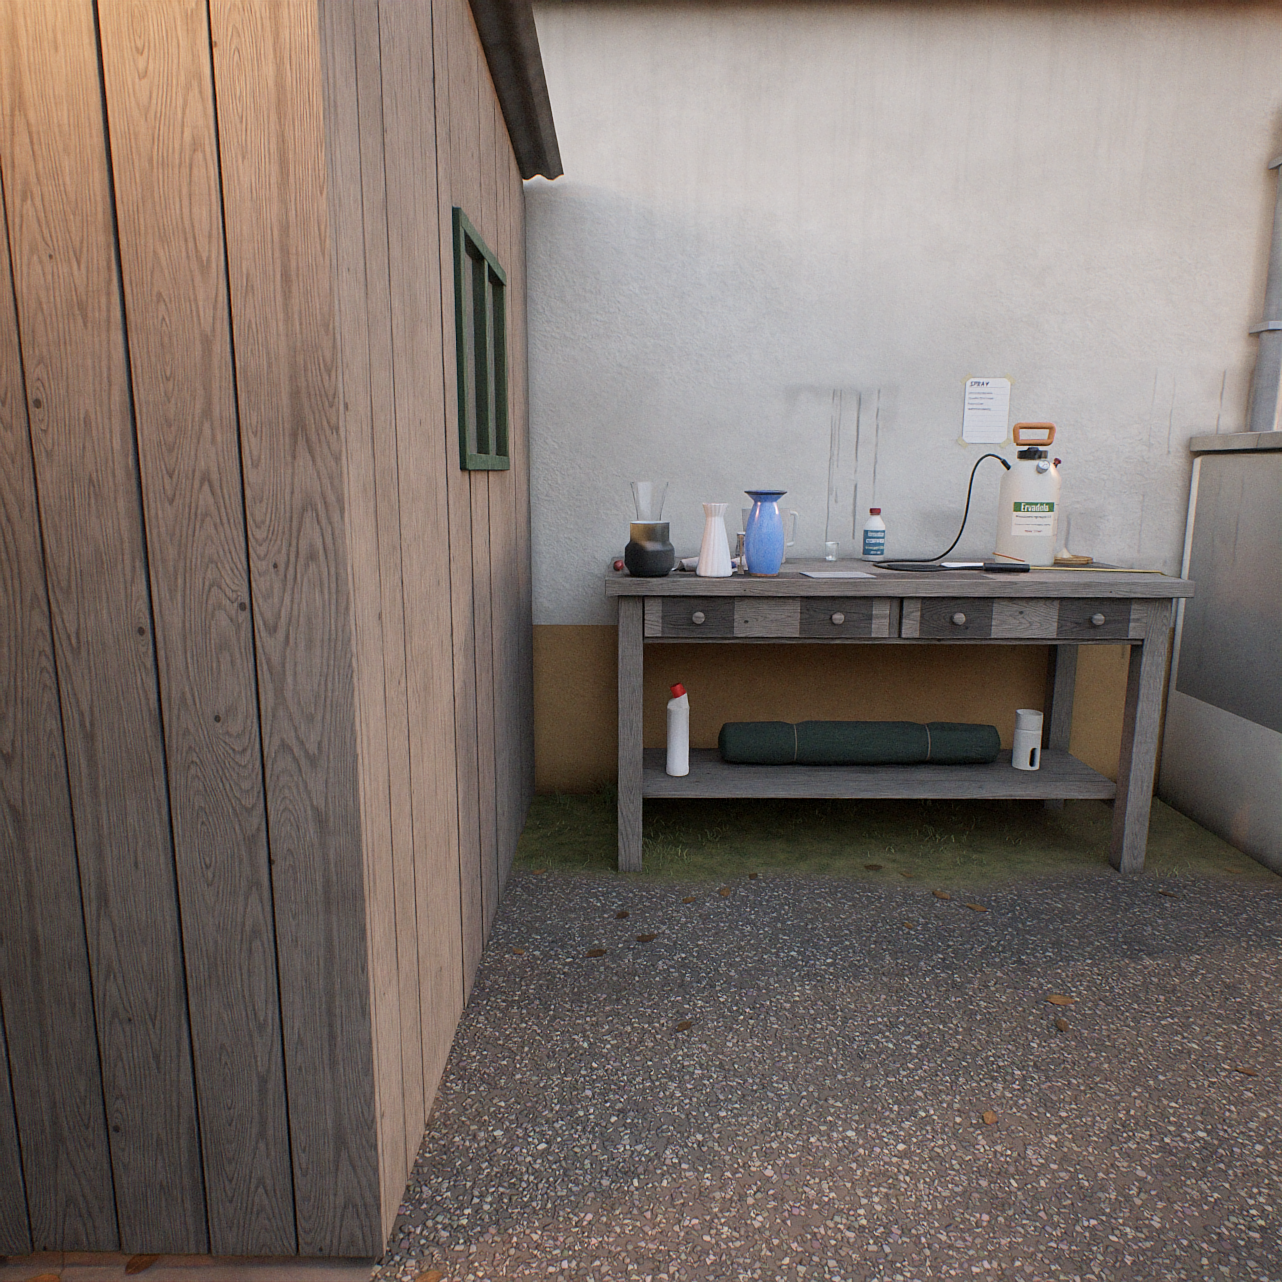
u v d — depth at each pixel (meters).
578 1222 1.440
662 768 2.948
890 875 2.682
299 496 1.152
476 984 2.104
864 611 2.551
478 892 2.143
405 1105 1.470
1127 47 2.907
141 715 1.201
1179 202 2.989
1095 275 3.028
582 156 2.957
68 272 1.104
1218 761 2.975
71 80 1.066
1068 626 2.561
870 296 3.037
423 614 1.579
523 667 2.934
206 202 1.093
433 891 1.665
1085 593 2.519
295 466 1.146
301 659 1.189
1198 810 3.080
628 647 2.576
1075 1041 1.904
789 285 3.030
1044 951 2.261
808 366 3.076
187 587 1.174
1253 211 2.995
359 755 1.218
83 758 1.211
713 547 2.538
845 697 3.279
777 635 2.562
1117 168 2.970
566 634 3.234
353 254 1.186
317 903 1.249
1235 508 2.895
